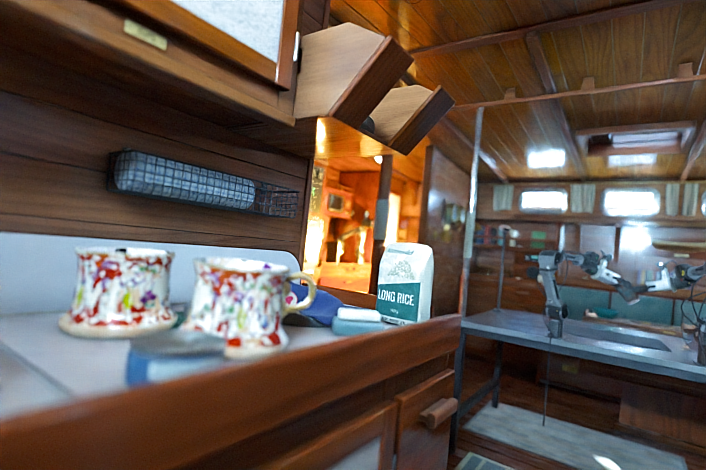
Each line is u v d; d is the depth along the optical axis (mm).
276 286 516
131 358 352
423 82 2414
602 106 2430
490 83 2322
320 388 436
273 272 500
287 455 418
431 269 784
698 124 2507
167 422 290
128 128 713
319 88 725
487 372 3788
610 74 2068
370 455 548
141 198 739
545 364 3522
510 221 4578
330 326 718
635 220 3735
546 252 1940
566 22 1684
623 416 2694
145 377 343
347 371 477
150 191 691
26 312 594
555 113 2513
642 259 3848
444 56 2098
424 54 2073
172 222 792
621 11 1579
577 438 2502
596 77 2113
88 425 247
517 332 2007
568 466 2145
